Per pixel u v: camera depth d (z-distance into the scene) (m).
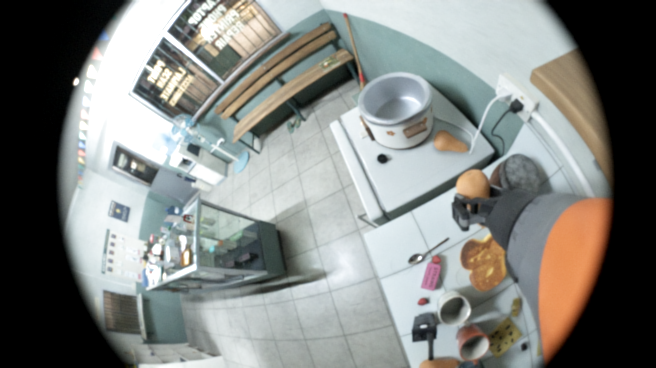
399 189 0.572
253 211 2.075
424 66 0.661
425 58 0.606
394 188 0.581
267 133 2.569
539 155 0.269
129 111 1.301
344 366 0.992
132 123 1.448
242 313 1.603
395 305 0.440
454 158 0.518
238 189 2.399
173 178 2.624
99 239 1.245
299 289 1.445
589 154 0.109
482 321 0.301
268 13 1.314
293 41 1.652
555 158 0.213
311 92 2.324
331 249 1.467
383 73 1.306
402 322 0.409
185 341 1.829
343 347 1.077
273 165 2.205
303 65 1.954
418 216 0.513
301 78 1.921
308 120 2.228
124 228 1.867
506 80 0.262
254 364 1.270
